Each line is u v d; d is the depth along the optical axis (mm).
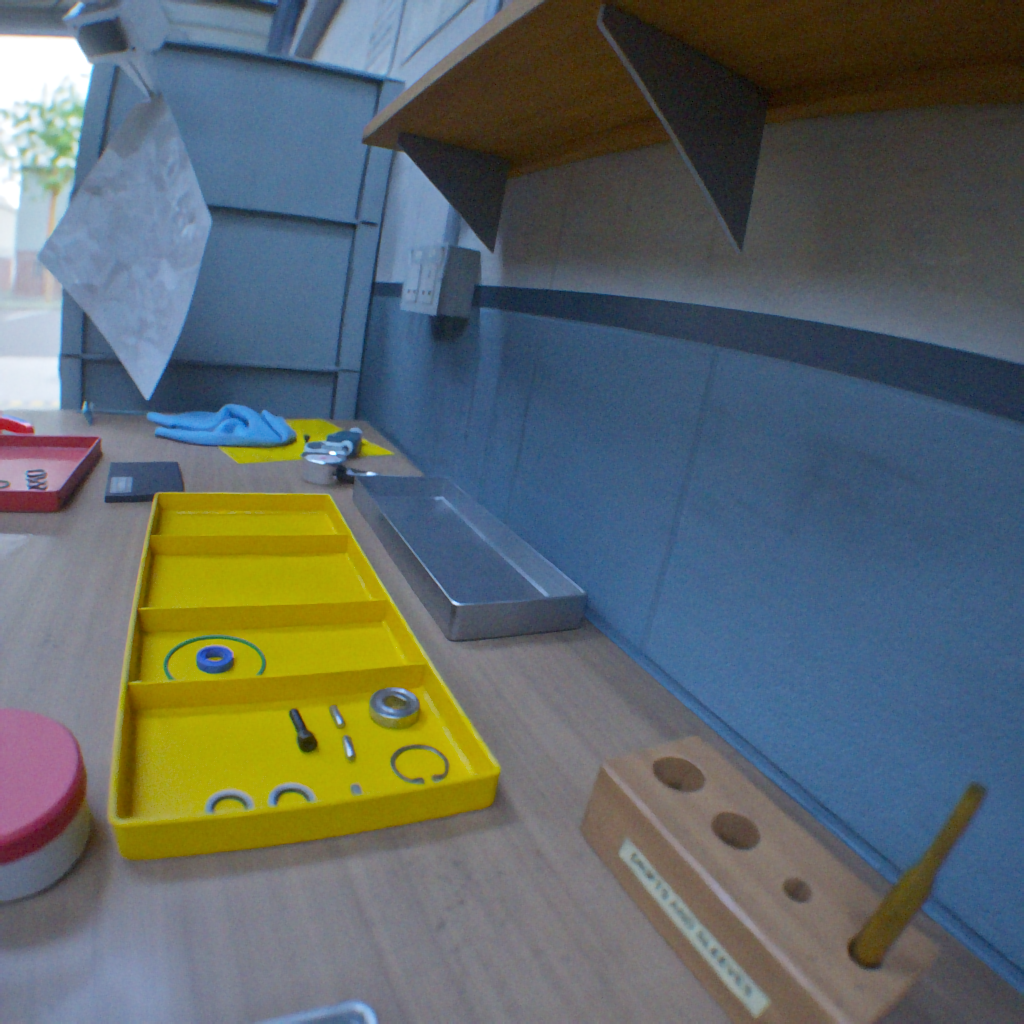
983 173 213
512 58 320
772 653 337
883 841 262
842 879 198
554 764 314
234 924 187
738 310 356
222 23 3731
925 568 255
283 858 222
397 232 979
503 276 633
